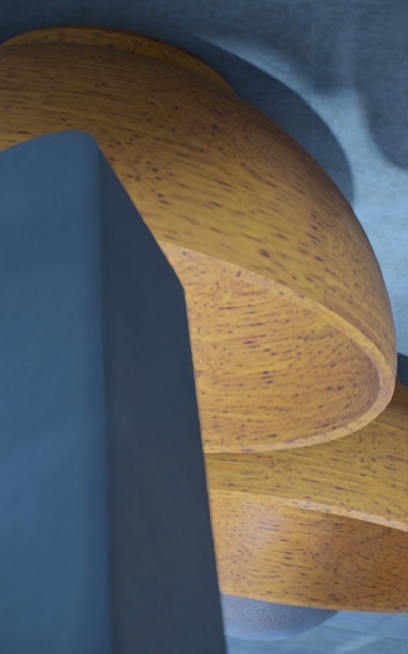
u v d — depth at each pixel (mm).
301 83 317
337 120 329
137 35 308
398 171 346
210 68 314
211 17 300
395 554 494
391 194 357
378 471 400
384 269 396
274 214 272
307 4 290
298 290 271
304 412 346
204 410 364
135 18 304
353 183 355
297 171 284
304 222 277
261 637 540
